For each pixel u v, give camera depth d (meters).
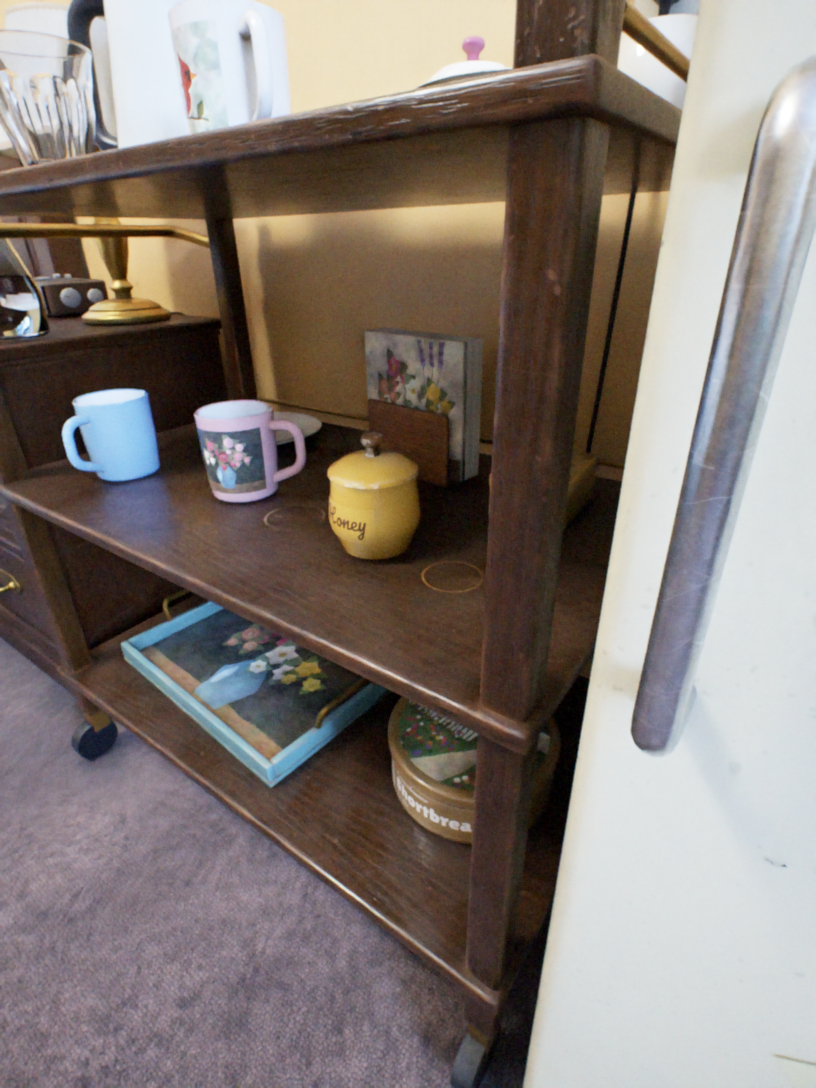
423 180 0.403
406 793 0.610
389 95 0.235
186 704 0.751
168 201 0.527
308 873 0.742
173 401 0.950
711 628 0.203
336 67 0.739
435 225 0.742
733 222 0.156
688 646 0.166
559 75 0.197
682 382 0.179
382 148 0.265
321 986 0.628
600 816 0.269
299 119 0.262
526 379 0.255
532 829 0.606
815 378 0.159
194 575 0.501
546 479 0.269
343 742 0.717
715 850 0.238
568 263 0.228
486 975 0.472
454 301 0.766
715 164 0.154
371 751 0.704
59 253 1.187
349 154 0.280
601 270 0.646
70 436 0.645
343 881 0.560
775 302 0.124
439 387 0.635
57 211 0.620
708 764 0.224
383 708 0.768
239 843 0.782
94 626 0.937
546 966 0.346
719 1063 0.285
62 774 0.891
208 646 0.883
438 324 0.793
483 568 0.501
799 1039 0.249
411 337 0.639
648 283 0.624
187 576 0.500
